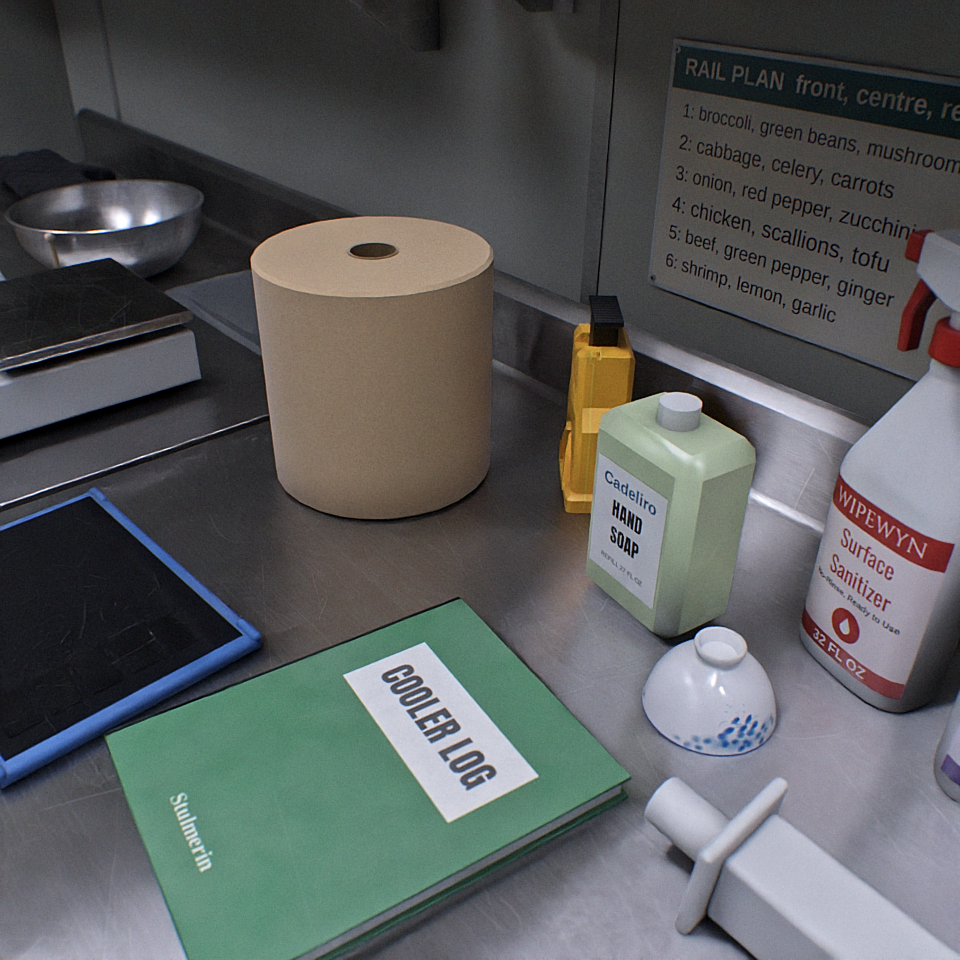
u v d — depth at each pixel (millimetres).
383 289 671
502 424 917
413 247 756
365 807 506
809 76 669
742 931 443
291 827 495
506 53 900
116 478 826
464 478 790
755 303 774
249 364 1030
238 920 448
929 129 617
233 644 626
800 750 566
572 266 932
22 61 1797
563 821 514
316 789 516
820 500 754
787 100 689
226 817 500
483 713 566
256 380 996
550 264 956
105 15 1609
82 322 899
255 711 566
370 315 674
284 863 476
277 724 557
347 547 741
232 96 1353
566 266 939
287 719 561
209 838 488
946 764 530
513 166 948
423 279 690
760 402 768
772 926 424
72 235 1152
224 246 1382
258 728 554
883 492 542
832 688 611
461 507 791
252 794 513
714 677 562
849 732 579
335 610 675
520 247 982
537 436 897
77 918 467
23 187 1474
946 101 602
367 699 575
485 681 590
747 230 755
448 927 466
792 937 416
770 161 717
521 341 979
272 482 822
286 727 555
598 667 627
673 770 553
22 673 599
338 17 1089
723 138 742
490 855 489
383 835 491
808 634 635
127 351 906
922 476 519
